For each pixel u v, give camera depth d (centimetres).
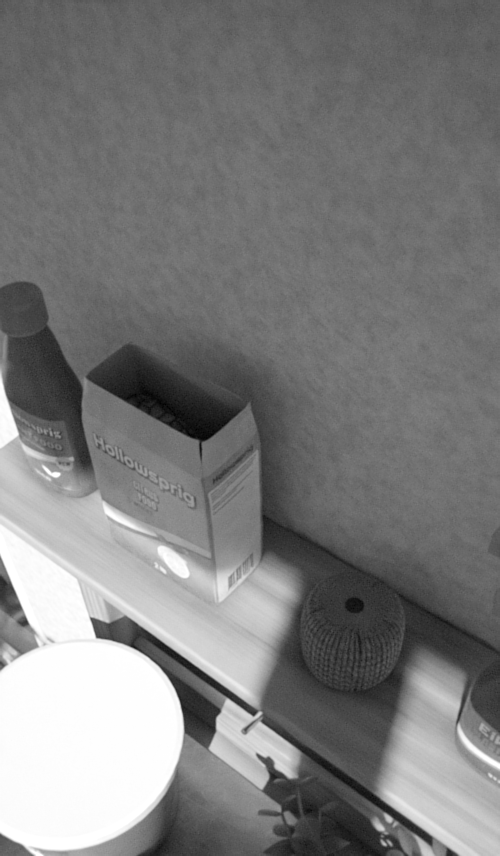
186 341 68.5
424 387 54.5
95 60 55.2
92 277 71.6
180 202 58.5
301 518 74.1
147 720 94.9
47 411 70.4
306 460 68.1
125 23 51.6
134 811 88.6
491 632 66.5
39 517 78.0
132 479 65.0
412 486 61.5
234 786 109.8
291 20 44.1
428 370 53.4
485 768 58.9
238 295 60.7
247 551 69.5
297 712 64.5
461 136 42.1
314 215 51.4
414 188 45.7
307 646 63.2
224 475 60.1
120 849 95.6
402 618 61.6
